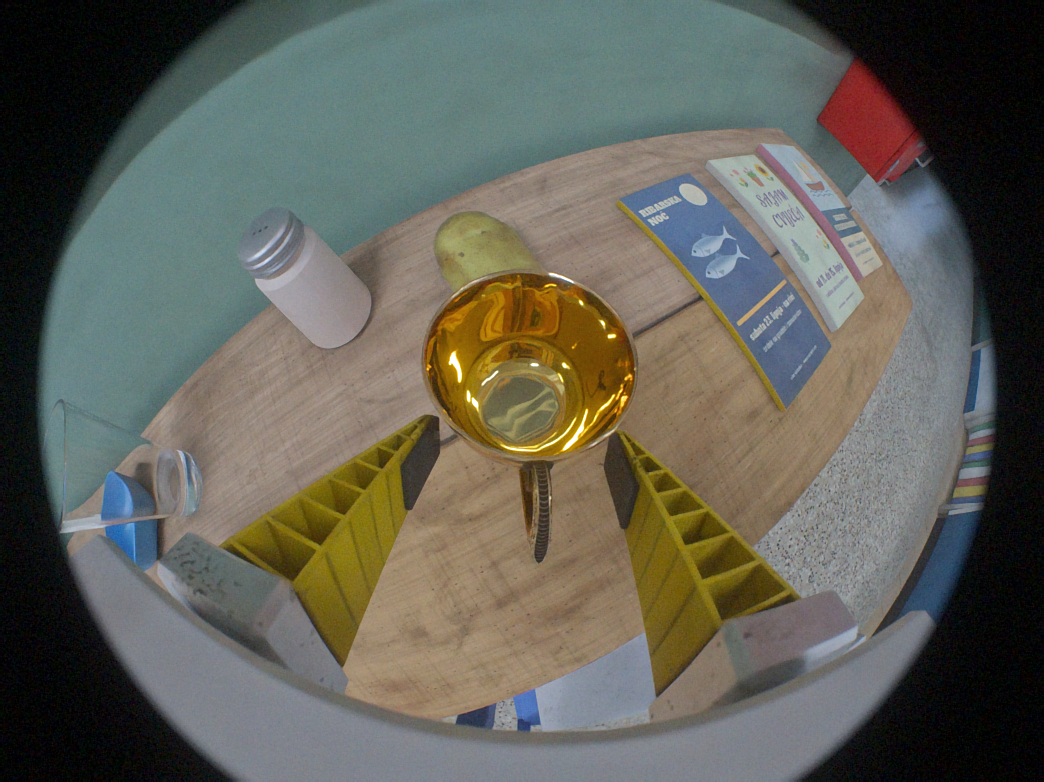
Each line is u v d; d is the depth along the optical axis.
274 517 0.052
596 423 0.124
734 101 0.277
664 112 0.280
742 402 0.219
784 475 0.205
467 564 0.198
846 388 0.219
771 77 0.228
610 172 0.269
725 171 0.261
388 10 0.096
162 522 0.197
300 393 0.225
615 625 0.186
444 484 0.210
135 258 0.119
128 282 0.126
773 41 0.161
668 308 0.236
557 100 0.229
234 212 0.166
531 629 0.187
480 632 0.187
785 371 0.215
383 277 0.245
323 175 0.195
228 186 0.145
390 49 0.126
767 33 0.150
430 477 0.212
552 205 0.258
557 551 0.200
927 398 0.934
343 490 0.067
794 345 0.220
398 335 0.233
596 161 0.273
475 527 0.204
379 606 0.191
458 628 0.188
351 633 0.051
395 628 0.187
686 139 0.289
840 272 0.235
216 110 0.090
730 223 0.248
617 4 0.131
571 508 0.206
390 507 0.077
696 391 0.221
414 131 0.204
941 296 1.125
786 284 0.233
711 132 0.297
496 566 0.198
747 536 0.196
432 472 0.212
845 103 0.247
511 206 0.259
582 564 0.197
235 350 0.236
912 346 1.011
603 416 0.121
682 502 0.075
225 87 0.082
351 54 0.116
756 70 0.216
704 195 0.255
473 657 0.182
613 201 0.260
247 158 0.138
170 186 0.106
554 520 0.204
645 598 0.063
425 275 0.244
